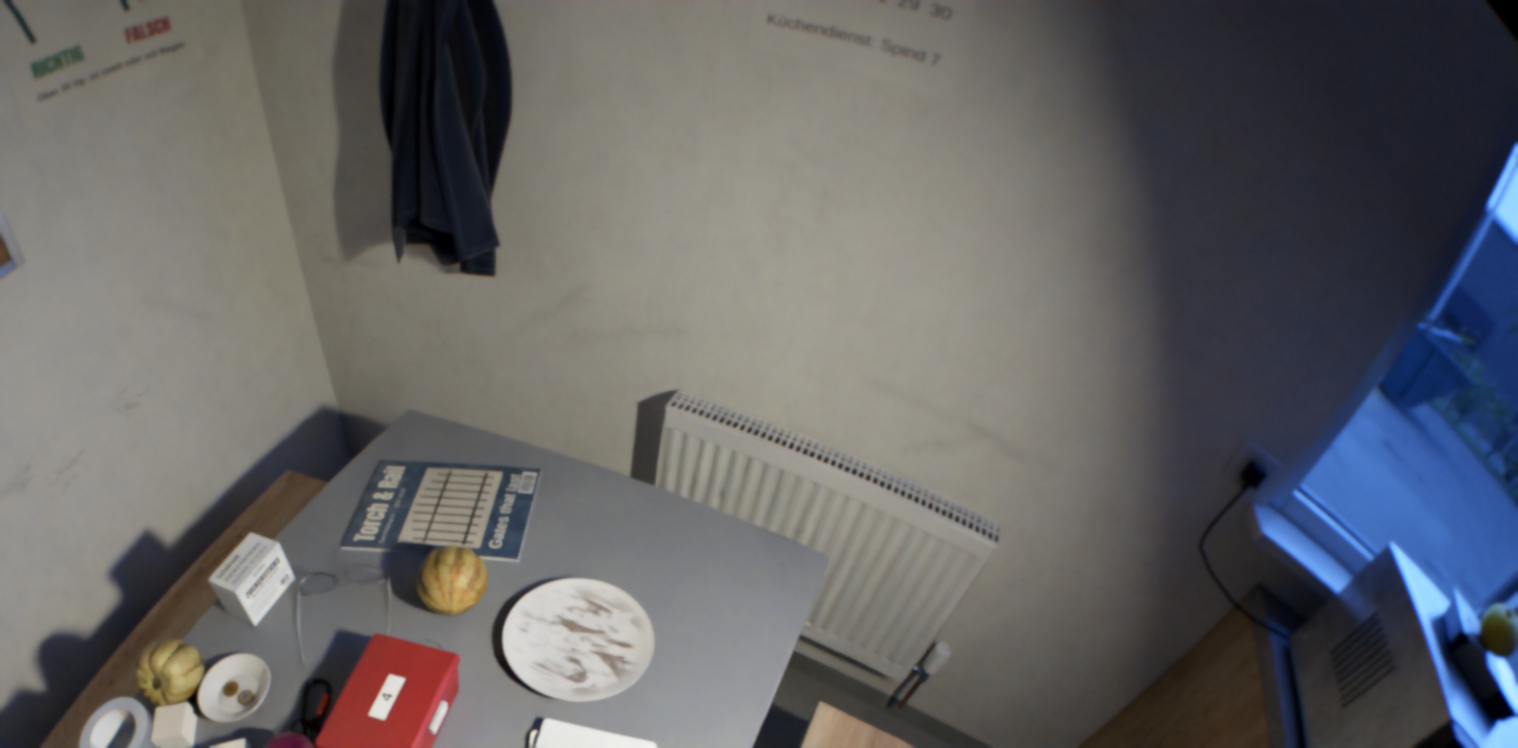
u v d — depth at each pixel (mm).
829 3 518
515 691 879
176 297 1122
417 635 922
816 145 724
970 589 1263
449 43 717
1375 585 519
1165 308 614
